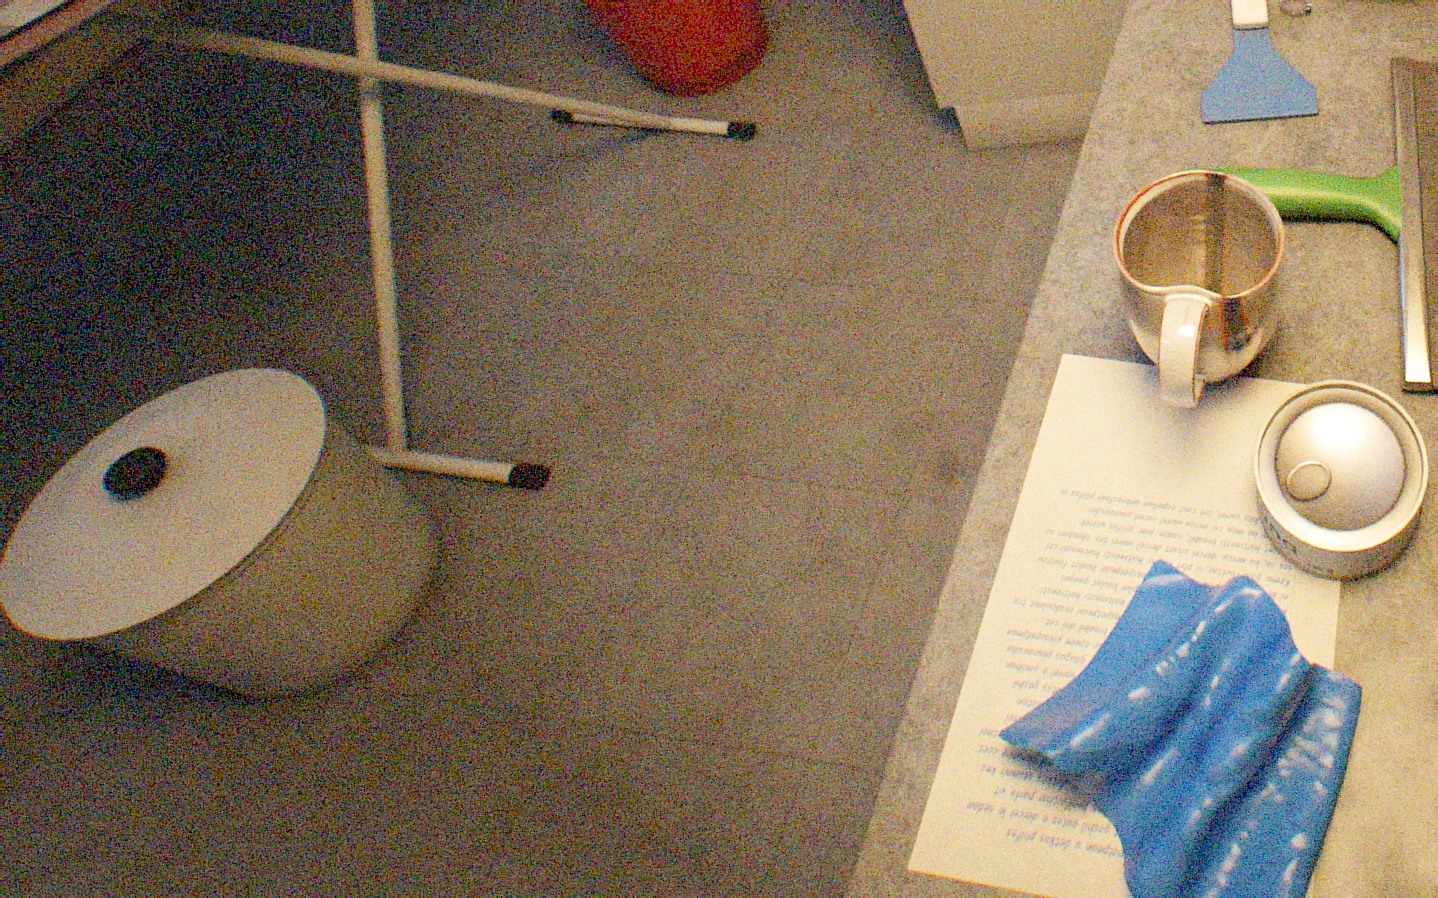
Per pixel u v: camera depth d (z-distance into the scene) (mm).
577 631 1376
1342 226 686
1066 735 454
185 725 1313
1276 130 745
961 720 497
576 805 1243
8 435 1590
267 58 1247
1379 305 645
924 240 1789
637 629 1375
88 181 1933
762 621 1377
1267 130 745
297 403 1274
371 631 1342
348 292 1750
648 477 1516
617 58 2118
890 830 468
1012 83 1822
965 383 1604
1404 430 553
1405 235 665
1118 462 581
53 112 2058
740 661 1345
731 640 1363
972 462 1518
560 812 1239
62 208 1891
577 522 1474
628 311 1709
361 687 1337
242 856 1218
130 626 1111
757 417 1575
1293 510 526
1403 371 601
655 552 1443
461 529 1472
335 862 1211
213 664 1221
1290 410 563
